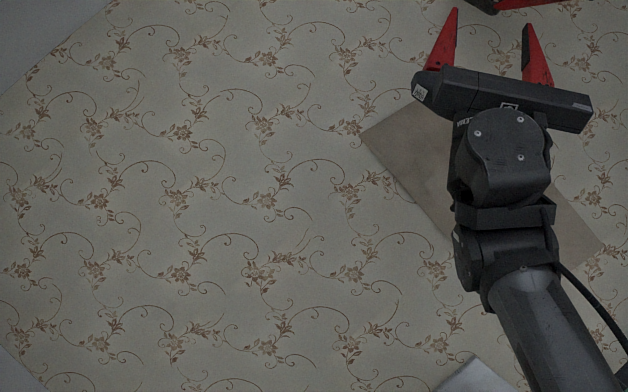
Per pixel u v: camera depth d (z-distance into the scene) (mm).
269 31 755
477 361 694
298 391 702
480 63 752
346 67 750
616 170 737
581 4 764
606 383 362
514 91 490
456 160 507
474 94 491
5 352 697
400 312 714
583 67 753
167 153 736
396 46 754
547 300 436
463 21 759
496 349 709
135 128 739
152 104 743
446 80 486
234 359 706
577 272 721
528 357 400
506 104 494
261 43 753
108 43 753
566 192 733
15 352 704
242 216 727
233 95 745
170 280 717
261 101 744
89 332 708
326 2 760
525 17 760
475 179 483
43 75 747
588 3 764
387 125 734
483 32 757
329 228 726
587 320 713
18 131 738
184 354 706
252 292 716
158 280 717
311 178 733
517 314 431
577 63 753
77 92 745
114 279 717
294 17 758
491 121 474
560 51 755
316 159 736
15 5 615
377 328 712
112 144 737
